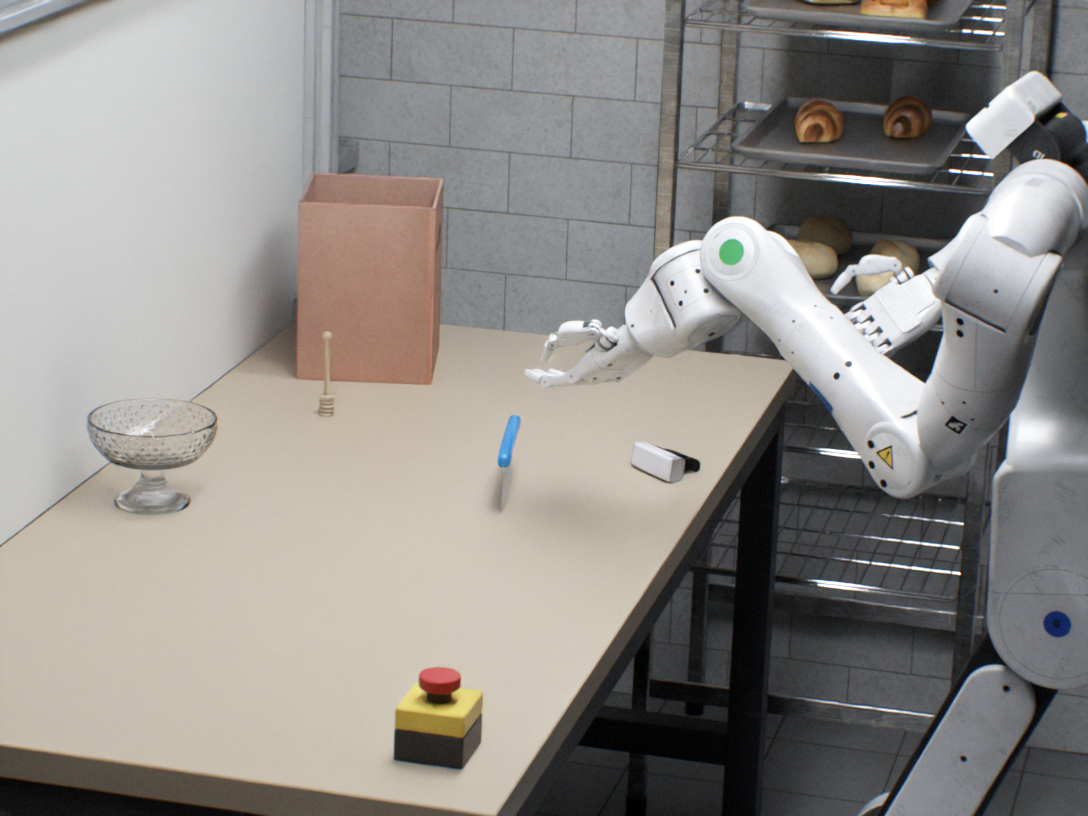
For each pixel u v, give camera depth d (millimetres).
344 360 4039
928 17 4292
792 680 4973
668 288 3367
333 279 4006
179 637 3149
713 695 4499
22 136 3330
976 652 3357
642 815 4578
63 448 3540
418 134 4871
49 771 2868
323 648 3135
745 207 4769
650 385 4083
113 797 2870
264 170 4124
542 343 4260
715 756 4354
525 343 4257
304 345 4034
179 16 3752
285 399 3961
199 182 3884
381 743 2908
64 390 3524
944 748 3387
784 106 4612
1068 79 4587
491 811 2770
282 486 3625
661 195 4295
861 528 4870
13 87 3292
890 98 4663
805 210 4746
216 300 3994
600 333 3426
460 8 4795
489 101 4825
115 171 3603
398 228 3984
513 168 4847
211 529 3470
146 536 3439
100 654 3097
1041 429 3245
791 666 4966
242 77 3998
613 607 3279
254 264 4126
